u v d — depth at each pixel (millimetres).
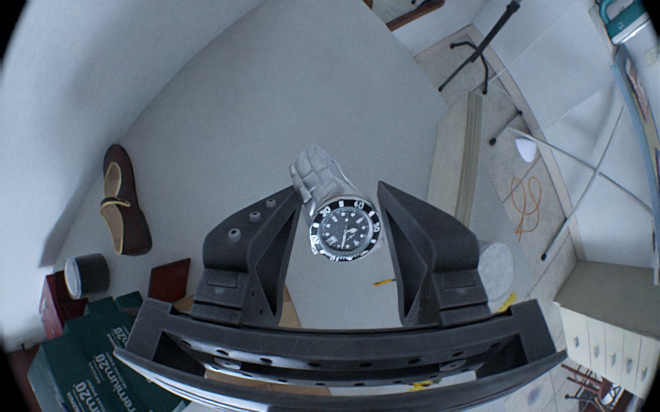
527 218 1098
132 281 334
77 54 160
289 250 122
